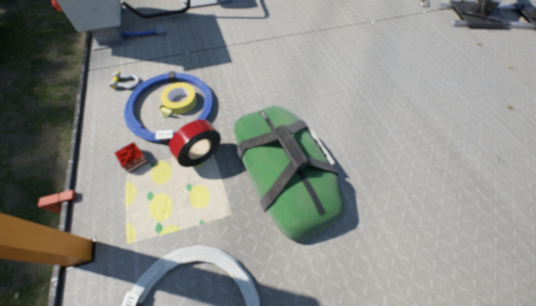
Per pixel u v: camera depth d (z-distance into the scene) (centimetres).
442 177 68.8
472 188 67.0
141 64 93.6
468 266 56.5
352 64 94.7
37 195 165.4
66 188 64.7
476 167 70.6
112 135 75.6
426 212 63.3
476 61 96.4
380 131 77.3
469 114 81.5
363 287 54.0
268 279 54.7
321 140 75.2
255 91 86.2
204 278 54.7
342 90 86.9
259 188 59.4
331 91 86.6
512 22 108.5
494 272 55.8
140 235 59.5
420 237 59.9
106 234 59.6
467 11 110.0
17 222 40.0
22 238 40.2
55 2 83.8
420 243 59.1
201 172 68.9
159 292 53.2
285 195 55.1
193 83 86.4
